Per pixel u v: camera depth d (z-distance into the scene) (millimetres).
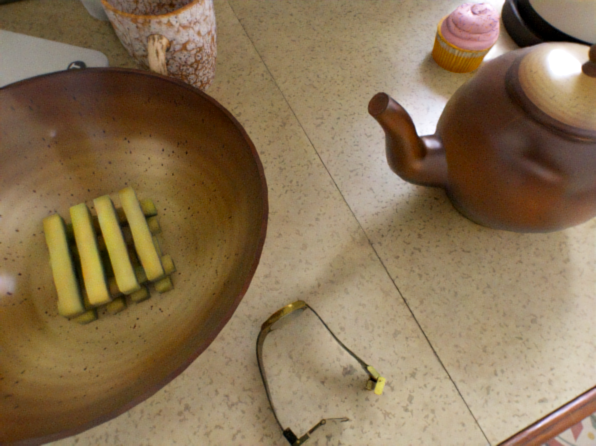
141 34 313
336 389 273
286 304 300
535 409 270
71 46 401
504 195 262
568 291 310
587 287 312
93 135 309
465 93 279
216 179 296
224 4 466
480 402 271
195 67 356
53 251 268
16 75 380
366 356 284
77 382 233
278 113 389
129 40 323
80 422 182
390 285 309
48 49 398
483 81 268
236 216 277
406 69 422
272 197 344
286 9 465
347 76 415
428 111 395
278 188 349
